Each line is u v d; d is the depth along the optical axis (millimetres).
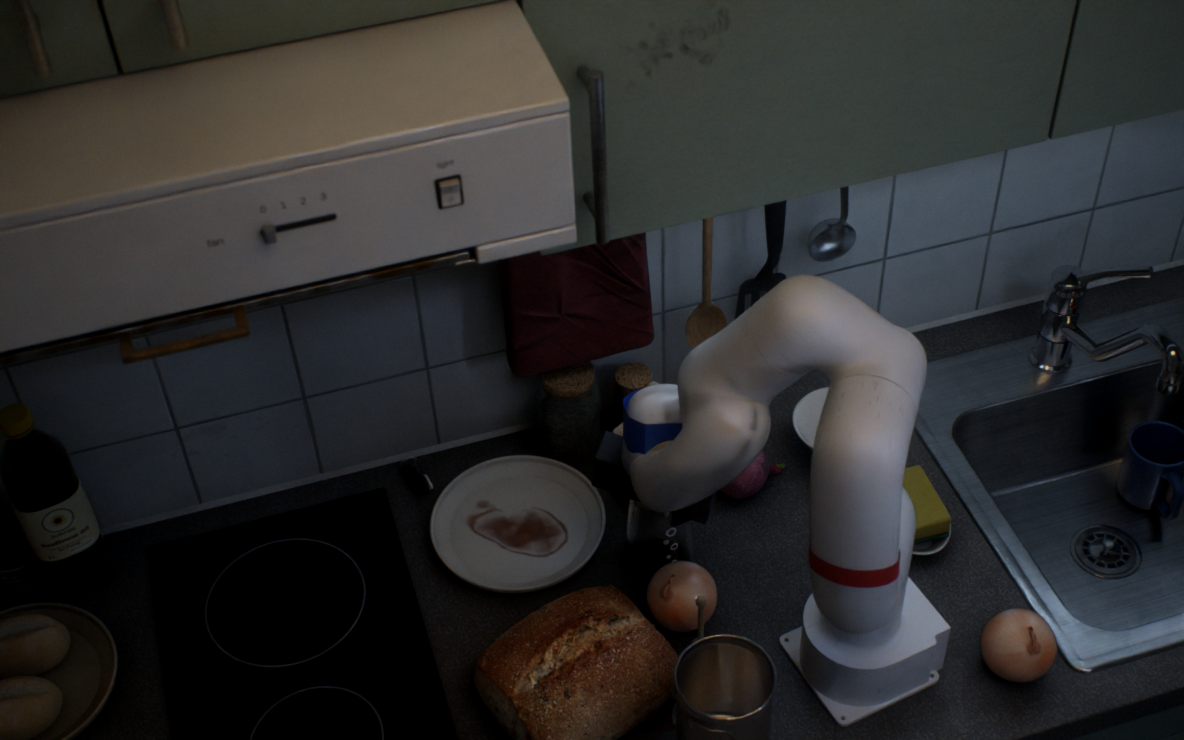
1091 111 1439
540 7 1182
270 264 1094
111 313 1080
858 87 1333
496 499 1870
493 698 1610
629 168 1315
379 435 1897
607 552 1813
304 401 1821
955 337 2057
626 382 1896
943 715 1639
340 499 1879
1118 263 2111
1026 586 1752
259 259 1088
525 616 1750
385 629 1736
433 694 1672
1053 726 1625
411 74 1105
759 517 1844
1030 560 1781
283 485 1901
